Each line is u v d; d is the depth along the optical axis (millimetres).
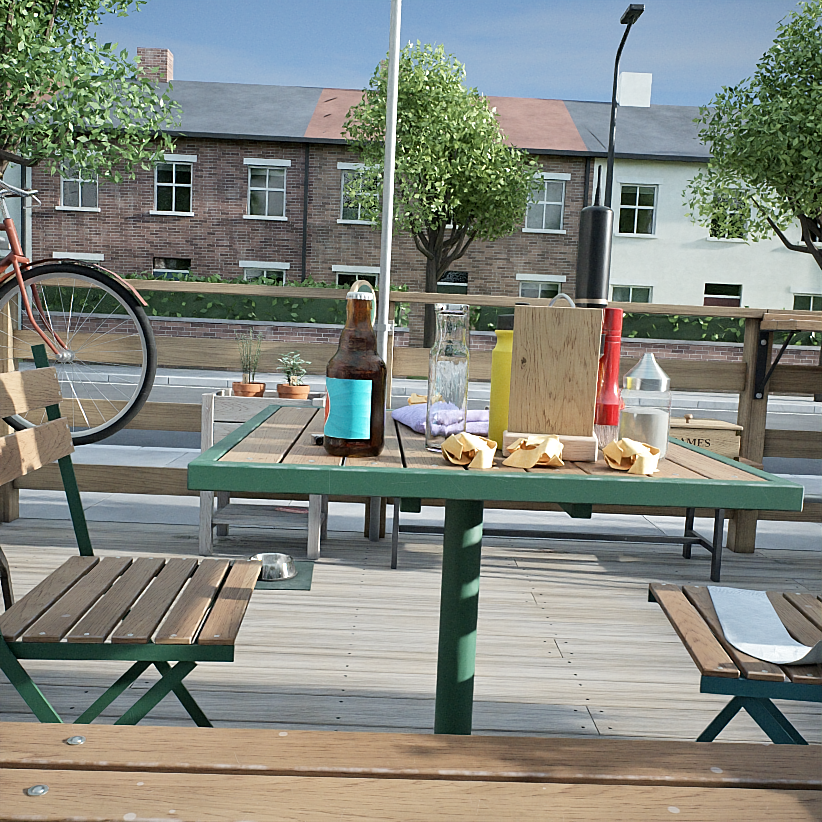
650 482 933
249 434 1169
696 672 2253
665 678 2203
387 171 3316
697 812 780
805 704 2082
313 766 830
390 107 3290
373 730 1846
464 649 1278
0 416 1212
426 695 2034
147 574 1401
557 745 895
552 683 2138
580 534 3252
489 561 3252
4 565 2225
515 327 1045
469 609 1273
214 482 910
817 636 1249
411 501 948
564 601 2804
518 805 778
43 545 3191
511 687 2103
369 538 3479
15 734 866
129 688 2007
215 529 3553
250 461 942
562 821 755
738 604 1377
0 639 1102
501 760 858
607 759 870
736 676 1104
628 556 3420
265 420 1360
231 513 3267
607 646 2413
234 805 757
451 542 1265
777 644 1201
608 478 933
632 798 798
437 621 2554
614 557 3394
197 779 797
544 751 881
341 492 918
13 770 798
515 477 925
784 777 850
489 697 2039
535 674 2191
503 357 1105
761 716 1118
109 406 3495
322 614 2570
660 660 2325
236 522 3162
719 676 1106
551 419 1064
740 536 3550
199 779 797
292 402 3102
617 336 1182
